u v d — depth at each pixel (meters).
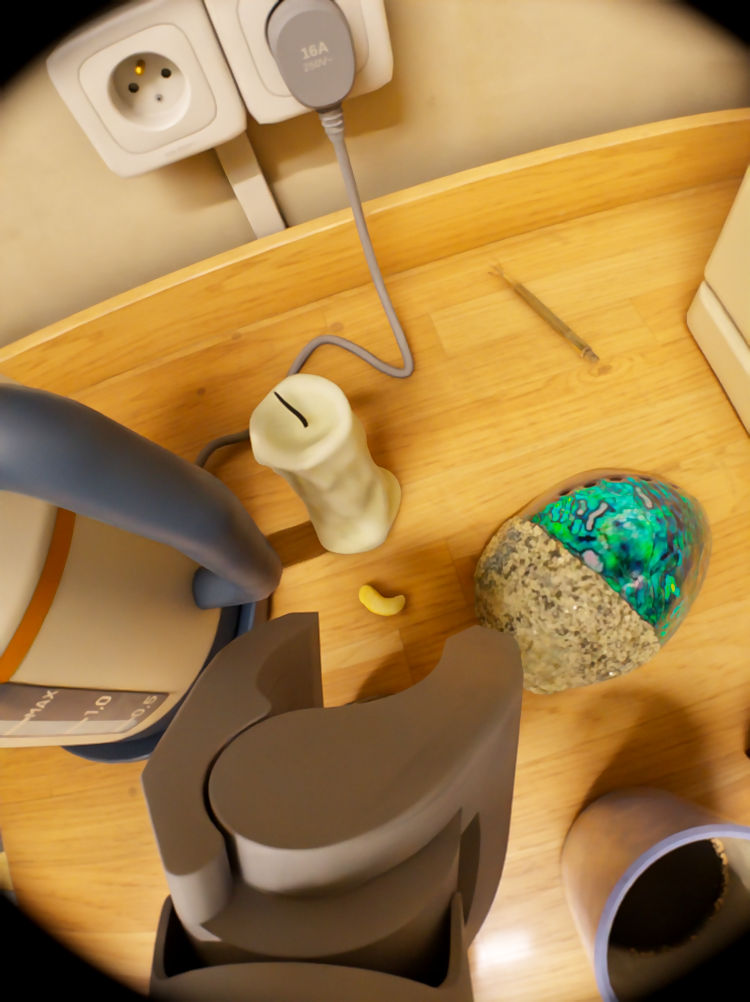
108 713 0.197
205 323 0.370
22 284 0.324
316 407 0.211
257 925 0.077
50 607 0.150
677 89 0.320
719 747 0.225
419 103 0.297
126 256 0.335
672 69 0.304
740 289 0.255
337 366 0.354
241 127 0.249
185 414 0.360
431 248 0.366
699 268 0.337
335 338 0.355
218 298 0.353
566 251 0.362
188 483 0.131
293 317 0.379
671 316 0.325
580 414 0.307
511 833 0.227
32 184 0.268
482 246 0.377
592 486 0.259
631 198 0.367
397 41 0.260
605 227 0.366
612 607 0.224
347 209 0.330
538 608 0.231
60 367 0.362
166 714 0.238
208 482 0.141
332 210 0.352
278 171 0.314
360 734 0.112
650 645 0.233
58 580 0.152
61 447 0.100
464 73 0.286
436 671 0.138
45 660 0.153
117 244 0.324
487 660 0.149
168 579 0.212
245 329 0.383
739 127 0.322
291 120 0.287
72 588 0.158
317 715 0.118
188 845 0.080
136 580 0.190
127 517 0.120
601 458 0.294
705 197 0.364
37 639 0.147
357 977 0.067
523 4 0.252
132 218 0.311
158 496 0.123
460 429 0.317
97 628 0.172
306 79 0.216
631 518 0.242
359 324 0.366
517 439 0.308
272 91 0.236
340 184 0.335
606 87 0.312
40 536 0.146
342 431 0.201
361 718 0.117
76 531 0.161
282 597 0.293
